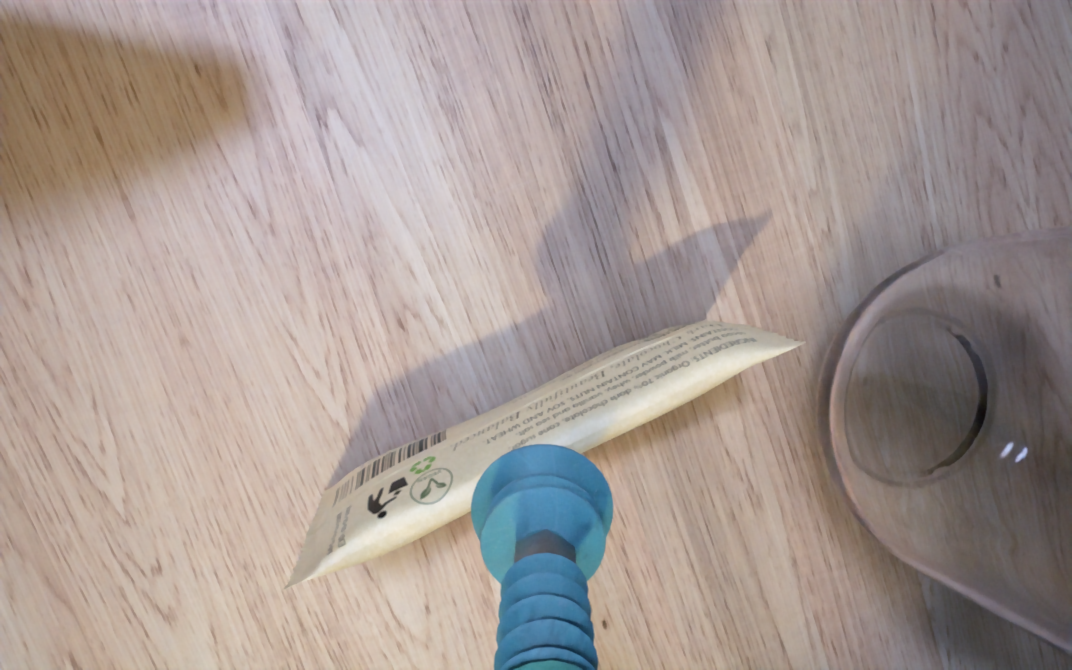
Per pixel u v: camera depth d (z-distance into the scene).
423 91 0.207
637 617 0.232
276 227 0.202
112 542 0.198
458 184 0.211
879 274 0.242
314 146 0.202
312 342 0.206
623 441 0.227
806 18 0.230
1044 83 0.250
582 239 0.220
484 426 0.181
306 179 0.202
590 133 0.218
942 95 0.242
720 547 0.236
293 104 0.200
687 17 0.222
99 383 0.195
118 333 0.195
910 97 0.240
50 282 0.191
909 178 0.242
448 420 0.215
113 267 0.194
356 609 0.213
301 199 0.202
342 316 0.207
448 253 0.212
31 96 0.187
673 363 0.171
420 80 0.207
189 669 0.204
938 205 0.245
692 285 0.228
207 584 0.204
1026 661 0.265
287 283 0.203
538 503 0.115
